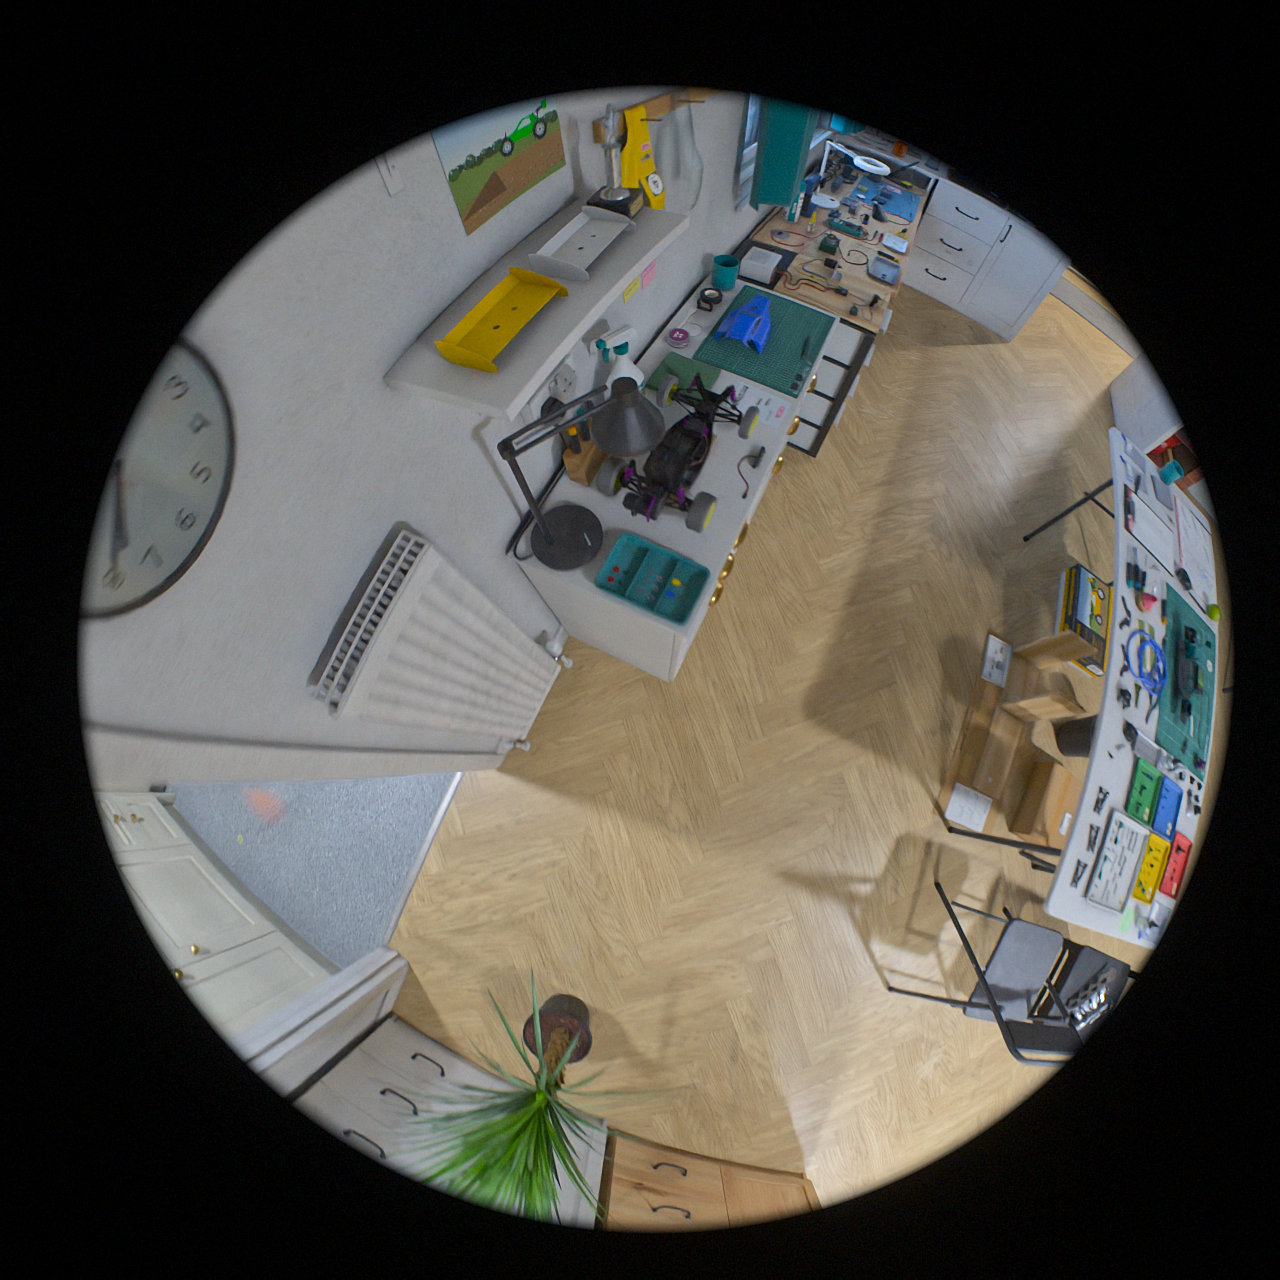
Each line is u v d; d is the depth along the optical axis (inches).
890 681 68.26
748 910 61.75
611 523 40.01
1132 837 34.98
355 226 11.61
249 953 44.94
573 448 36.35
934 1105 52.58
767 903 61.93
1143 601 39.41
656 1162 47.02
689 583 38.82
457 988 58.77
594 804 64.87
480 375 18.16
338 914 60.57
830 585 71.26
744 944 60.69
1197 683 37.58
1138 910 33.17
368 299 14.81
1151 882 33.62
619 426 27.39
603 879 62.74
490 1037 57.10
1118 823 35.42
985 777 64.40
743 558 72.07
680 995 59.09
